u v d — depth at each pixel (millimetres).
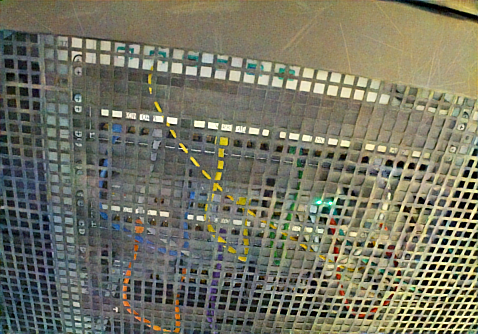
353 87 384
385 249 478
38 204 434
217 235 459
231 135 404
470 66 370
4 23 338
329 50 361
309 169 424
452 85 378
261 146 541
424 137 411
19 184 715
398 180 434
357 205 447
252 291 501
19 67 653
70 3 334
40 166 810
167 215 580
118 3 336
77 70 475
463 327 554
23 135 396
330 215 452
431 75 374
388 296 577
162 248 485
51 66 520
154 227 452
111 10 338
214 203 440
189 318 677
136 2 336
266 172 424
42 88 374
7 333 605
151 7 339
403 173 430
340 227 460
